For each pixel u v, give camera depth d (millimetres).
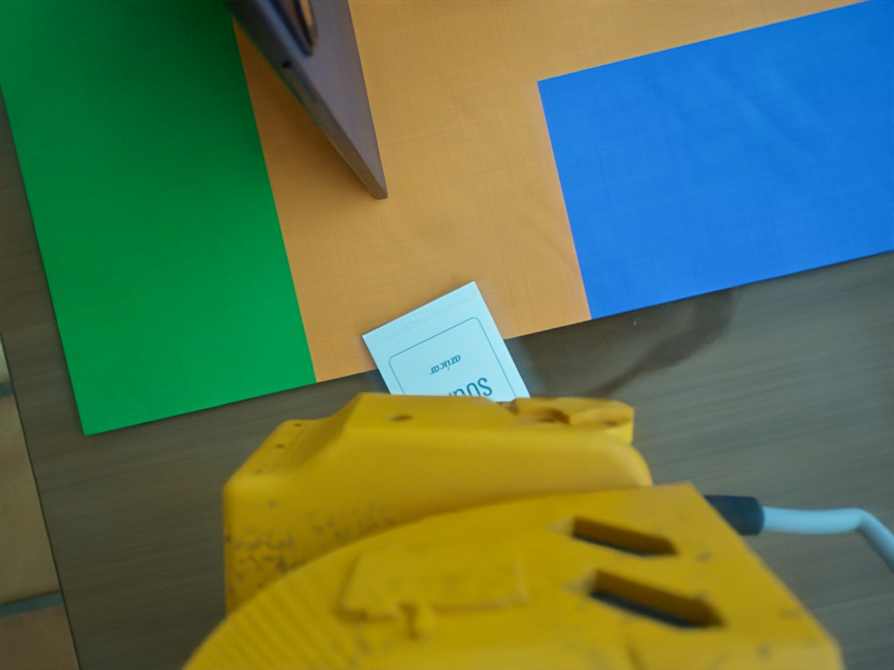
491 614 66
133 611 227
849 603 219
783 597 65
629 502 90
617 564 74
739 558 73
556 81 217
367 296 220
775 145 215
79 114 222
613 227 217
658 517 84
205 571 226
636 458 100
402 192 219
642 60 216
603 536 85
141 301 222
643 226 217
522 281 218
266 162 220
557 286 218
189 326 222
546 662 60
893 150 214
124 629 227
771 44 214
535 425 103
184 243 222
